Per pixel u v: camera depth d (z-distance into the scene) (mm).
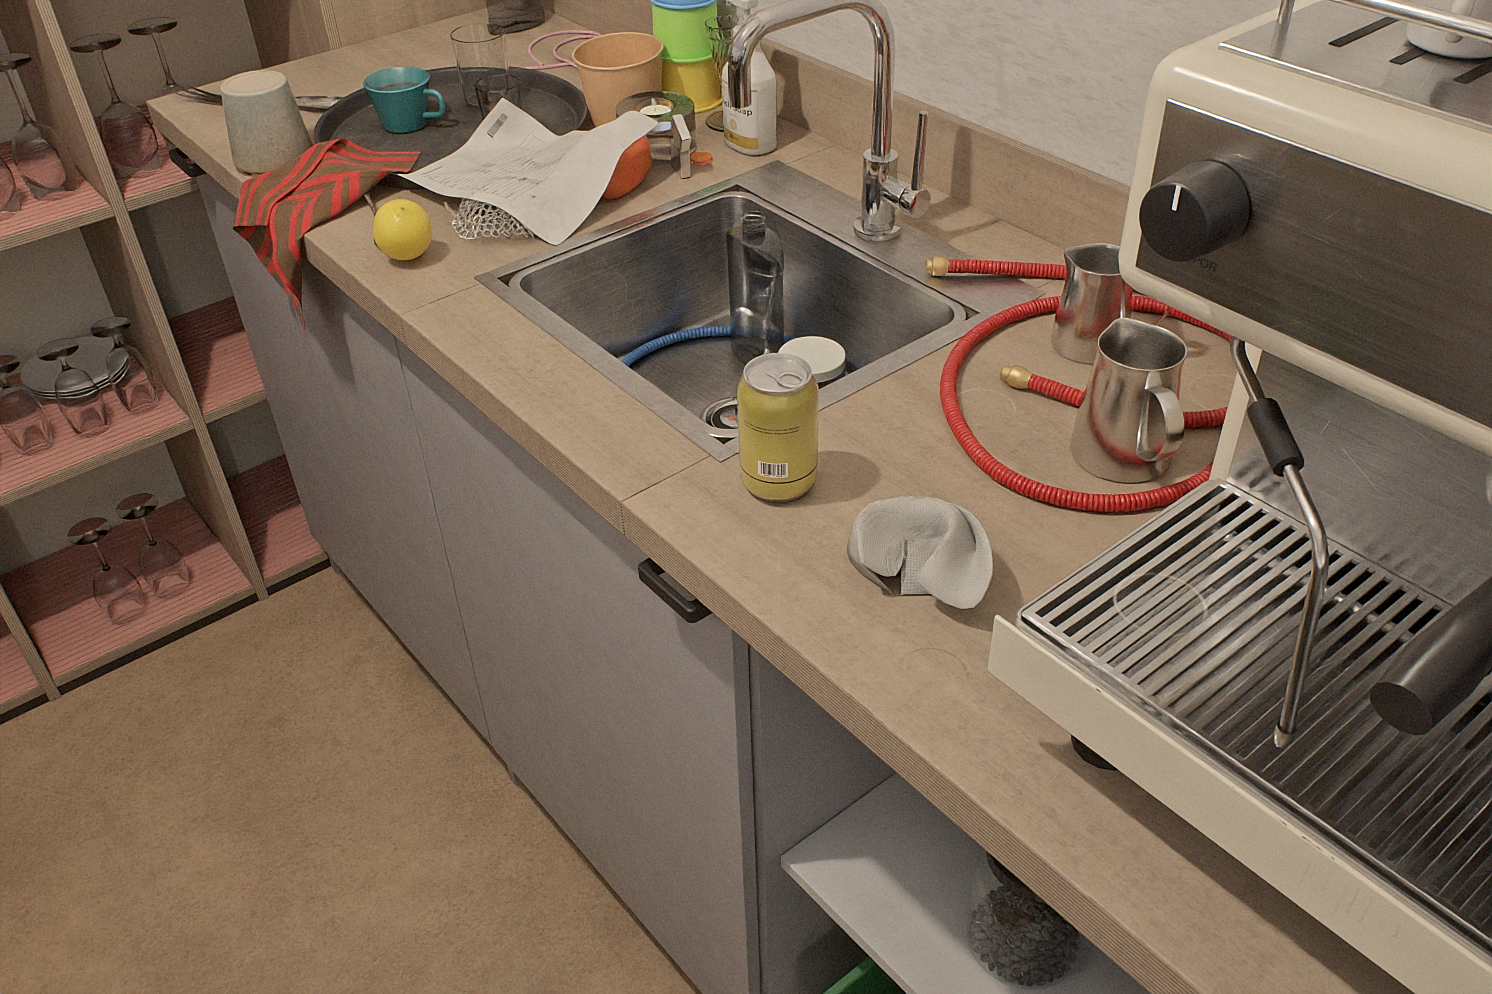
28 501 2311
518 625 1556
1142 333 1071
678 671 1216
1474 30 511
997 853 838
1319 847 662
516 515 1391
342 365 1679
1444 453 743
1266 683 795
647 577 1101
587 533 1249
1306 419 807
